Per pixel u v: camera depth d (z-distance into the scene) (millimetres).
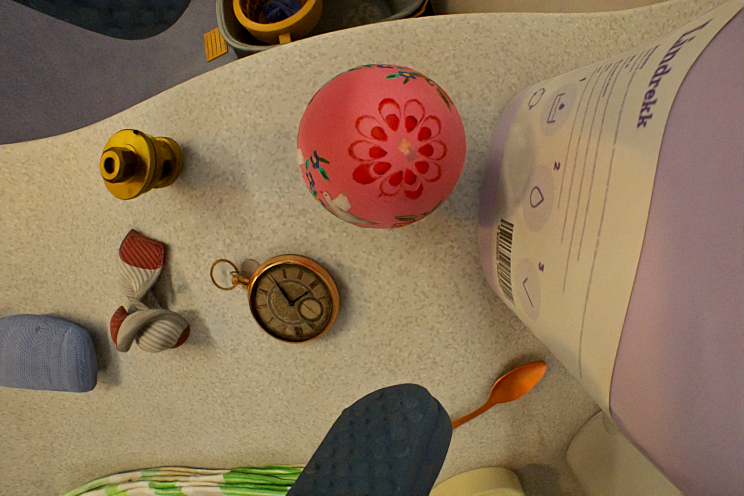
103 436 189
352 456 56
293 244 165
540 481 226
